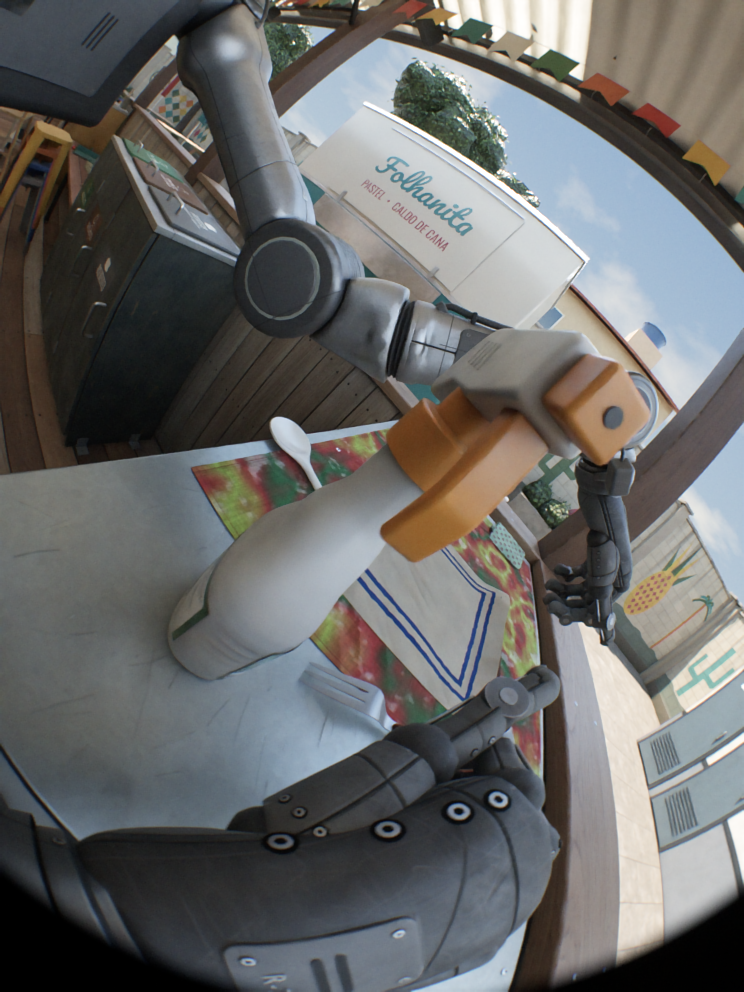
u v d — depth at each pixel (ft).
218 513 0.749
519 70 3.851
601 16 1.831
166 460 0.730
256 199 0.810
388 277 10.191
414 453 0.349
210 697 0.400
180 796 0.211
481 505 0.245
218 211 3.983
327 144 10.721
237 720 0.396
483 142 22.907
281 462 1.111
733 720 4.185
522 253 9.018
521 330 0.332
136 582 0.464
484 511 0.246
